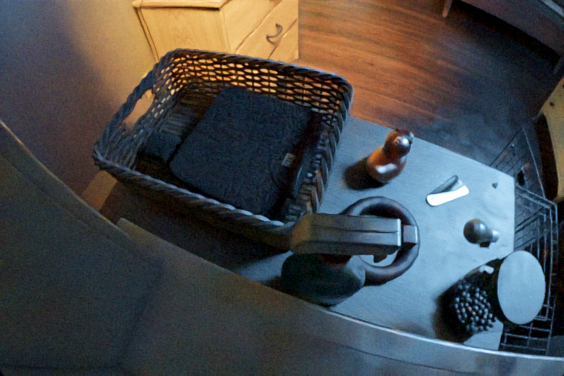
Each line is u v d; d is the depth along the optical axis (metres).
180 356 0.234
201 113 0.620
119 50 0.927
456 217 0.494
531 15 1.604
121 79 1.001
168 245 0.288
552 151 1.430
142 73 1.106
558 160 1.177
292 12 1.424
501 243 0.461
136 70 1.063
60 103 0.754
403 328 0.410
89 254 0.166
